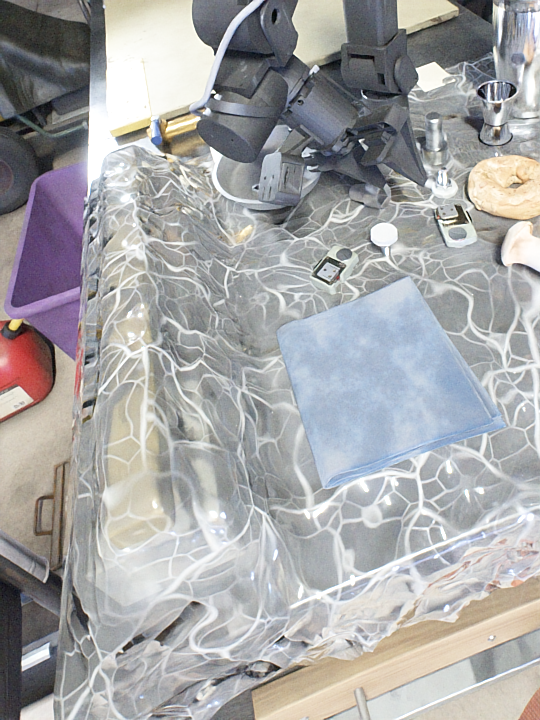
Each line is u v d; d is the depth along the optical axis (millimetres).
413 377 483
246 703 486
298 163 501
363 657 466
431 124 657
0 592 455
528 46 636
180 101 926
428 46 908
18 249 1560
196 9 456
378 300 549
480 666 877
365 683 476
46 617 1260
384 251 589
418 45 918
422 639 466
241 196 700
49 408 1644
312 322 545
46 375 1655
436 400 464
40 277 1594
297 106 506
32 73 2306
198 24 461
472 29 914
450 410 454
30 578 469
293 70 500
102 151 901
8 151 2262
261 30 446
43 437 1579
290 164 500
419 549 401
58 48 2381
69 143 2776
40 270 1608
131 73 1048
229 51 497
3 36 2211
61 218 1873
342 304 557
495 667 873
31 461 1535
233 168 741
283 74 496
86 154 2660
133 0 1354
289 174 499
